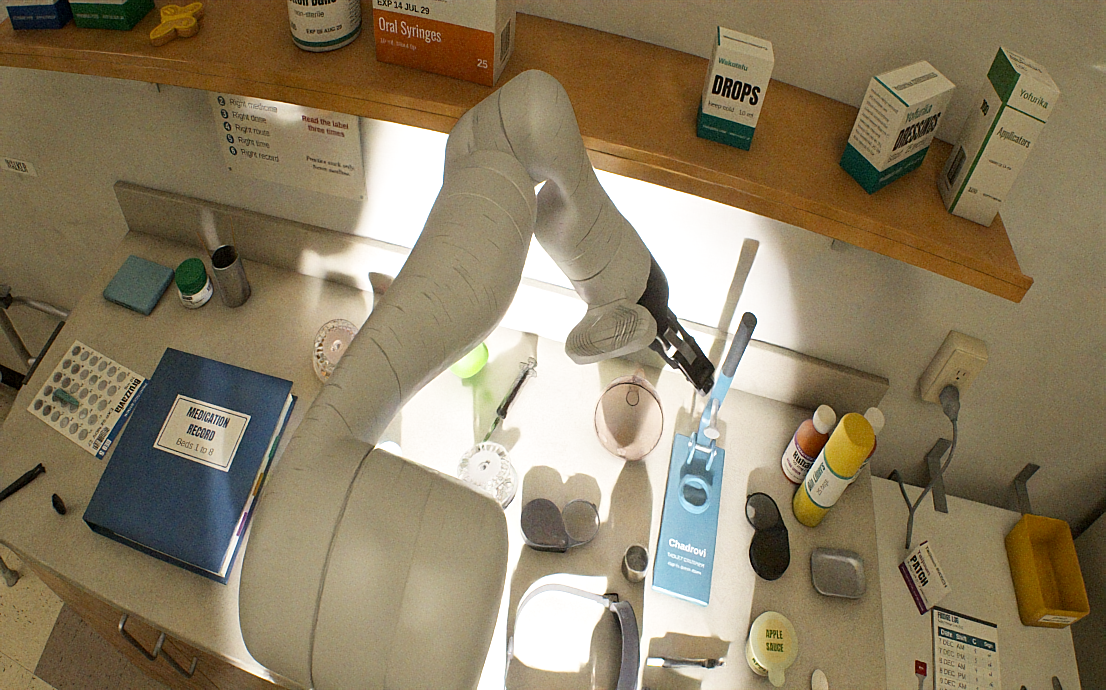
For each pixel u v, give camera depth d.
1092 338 0.914
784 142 0.696
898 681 0.933
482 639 0.237
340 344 1.035
